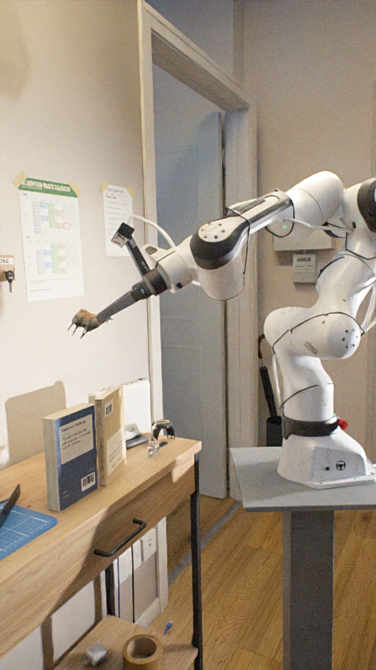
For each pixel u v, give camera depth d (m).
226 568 2.072
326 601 1.156
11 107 1.136
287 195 1.048
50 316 1.272
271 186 2.652
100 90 1.413
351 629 1.706
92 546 0.921
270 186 2.654
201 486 2.741
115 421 1.080
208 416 2.667
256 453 1.292
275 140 2.612
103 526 0.948
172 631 1.717
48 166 1.245
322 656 1.174
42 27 1.210
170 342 2.725
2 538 0.832
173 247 1.157
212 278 1.010
